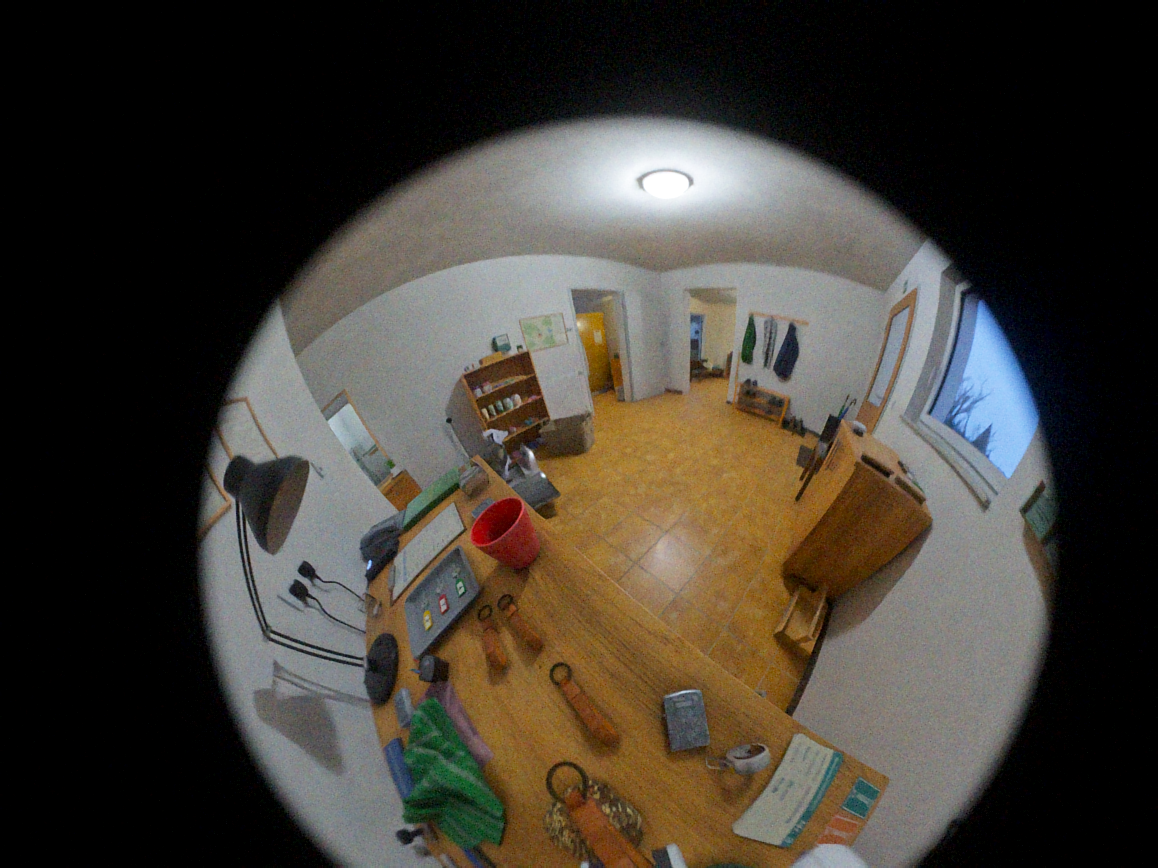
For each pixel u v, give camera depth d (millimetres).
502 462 1516
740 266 986
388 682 185
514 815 104
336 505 297
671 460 1844
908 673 174
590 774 151
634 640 251
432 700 179
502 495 489
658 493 1561
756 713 173
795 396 2067
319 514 202
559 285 1198
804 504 1122
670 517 1397
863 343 759
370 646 238
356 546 369
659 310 2140
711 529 1299
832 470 707
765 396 2430
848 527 568
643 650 242
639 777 147
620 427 2482
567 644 254
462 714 187
